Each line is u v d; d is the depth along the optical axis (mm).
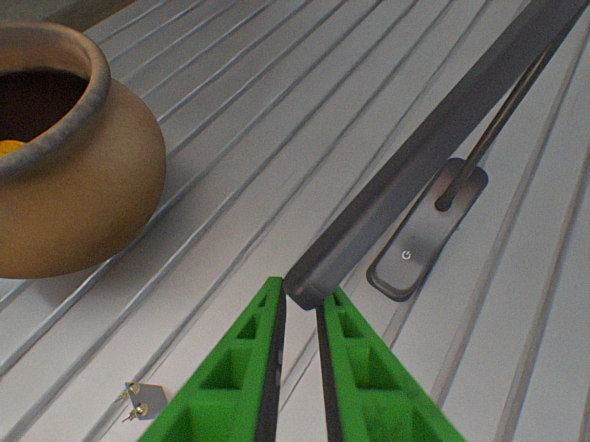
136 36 508
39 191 201
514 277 304
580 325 282
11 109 299
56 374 269
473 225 333
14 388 264
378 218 71
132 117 243
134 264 316
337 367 53
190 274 311
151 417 220
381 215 71
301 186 375
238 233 332
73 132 190
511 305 291
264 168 389
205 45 494
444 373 276
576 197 362
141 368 270
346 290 313
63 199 206
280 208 356
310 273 69
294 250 321
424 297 296
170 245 326
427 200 284
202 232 342
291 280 73
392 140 409
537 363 267
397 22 535
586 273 305
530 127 399
